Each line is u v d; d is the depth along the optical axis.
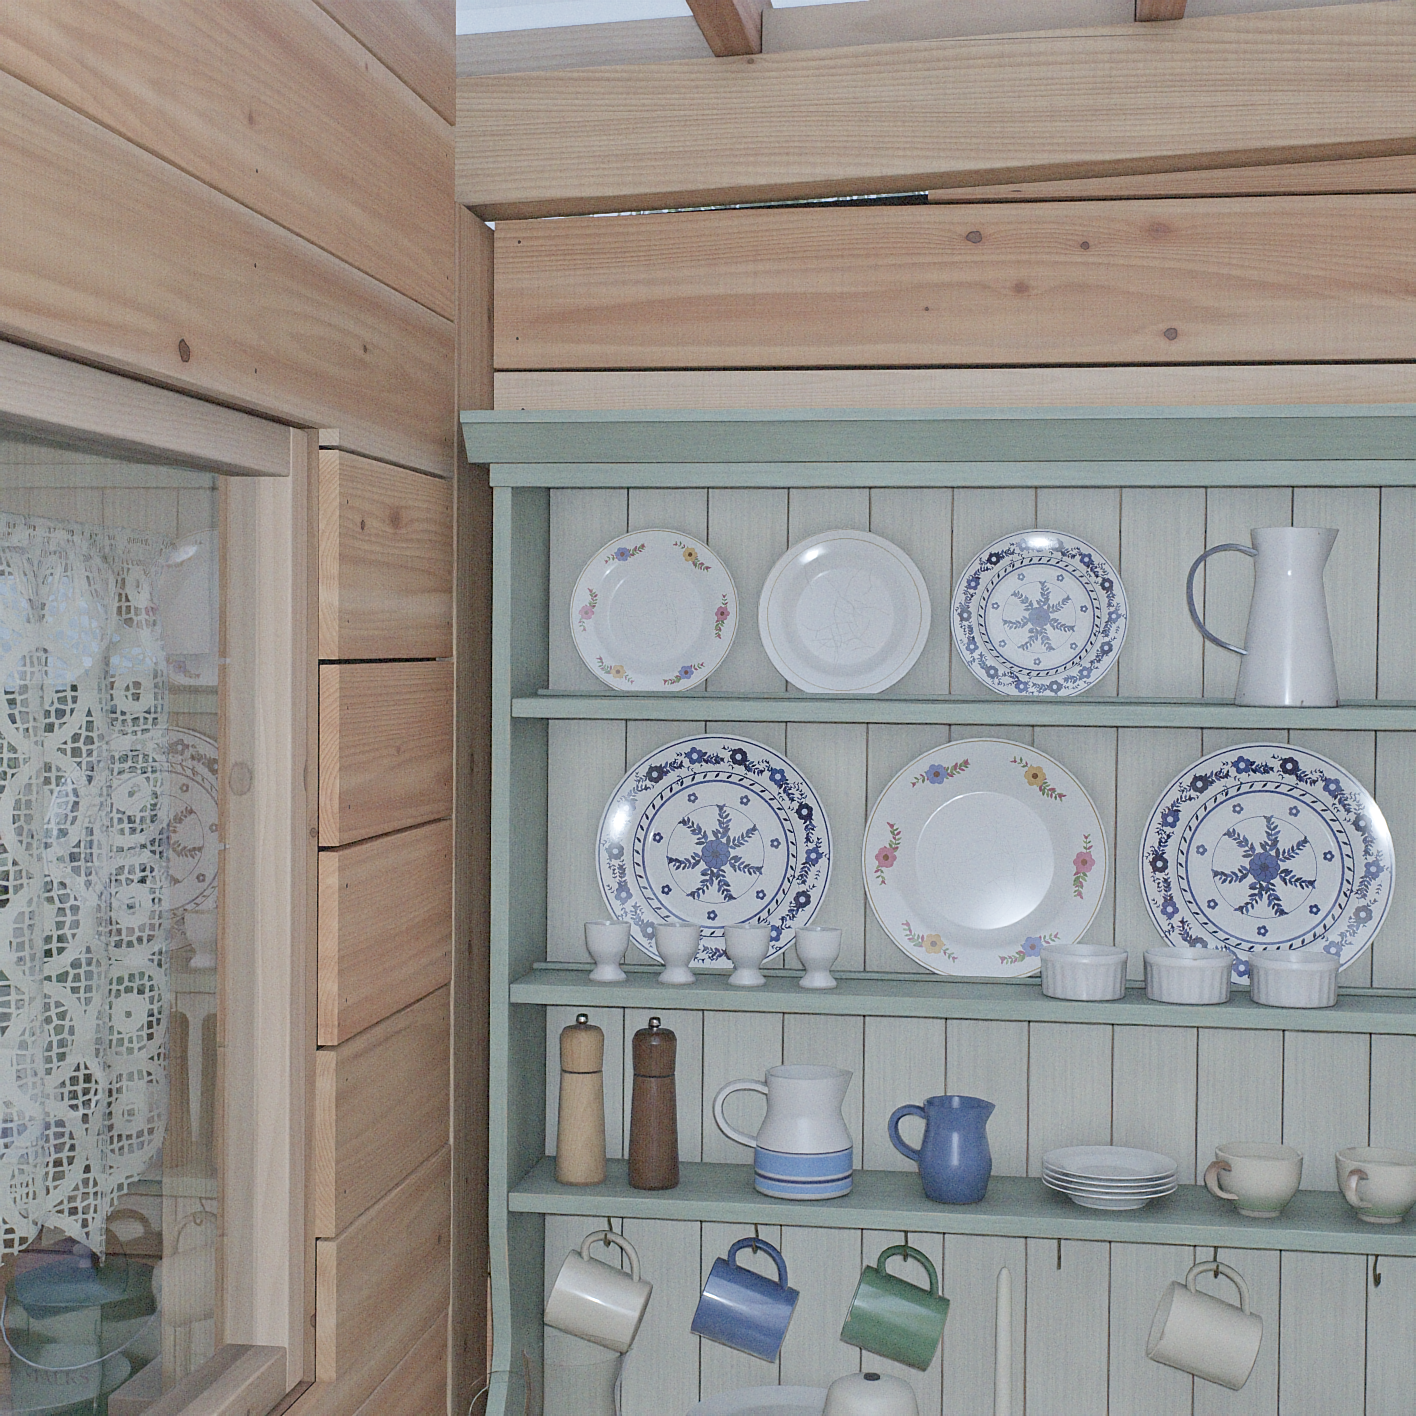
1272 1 2.273
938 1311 2.245
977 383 2.381
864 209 2.393
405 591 2.139
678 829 2.411
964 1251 2.391
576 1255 2.318
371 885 2.039
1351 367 2.323
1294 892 2.308
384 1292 2.097
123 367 1.509
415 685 2.174
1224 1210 2.243
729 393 2.422
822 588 2.384
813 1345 2.419
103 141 1.437
